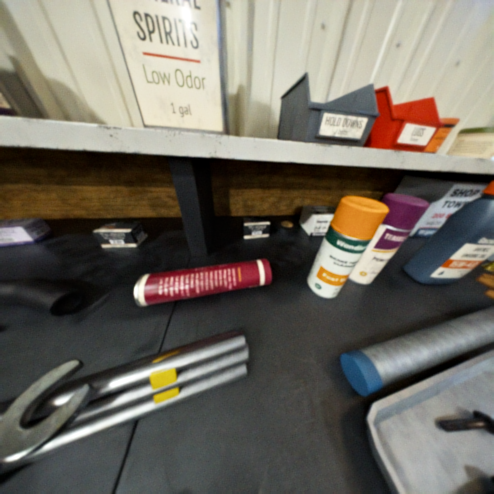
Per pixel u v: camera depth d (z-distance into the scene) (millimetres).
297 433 149
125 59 219
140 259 343
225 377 169
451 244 284
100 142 191
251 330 229
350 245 214
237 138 216
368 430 136
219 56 228
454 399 176
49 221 456
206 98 249
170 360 154
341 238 218
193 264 341
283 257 384
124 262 332
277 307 264
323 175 554
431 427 156
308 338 225
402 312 273
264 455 138
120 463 129
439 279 324
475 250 276
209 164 463
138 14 195
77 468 126
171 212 528
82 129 182
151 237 420
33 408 120
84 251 353
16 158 376
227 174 490
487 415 157
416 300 298
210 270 261
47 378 130
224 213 568
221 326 231
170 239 418
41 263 313
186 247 392
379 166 284
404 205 228
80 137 185
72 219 475
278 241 447
